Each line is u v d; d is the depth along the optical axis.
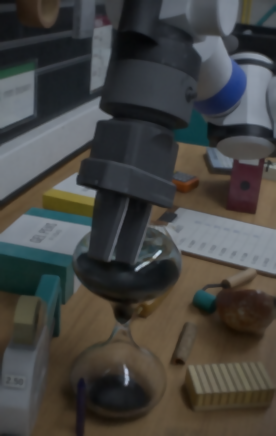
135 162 0.482
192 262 1.091
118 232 0.499
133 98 0.485
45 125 1.359
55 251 0.931
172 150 0.535
